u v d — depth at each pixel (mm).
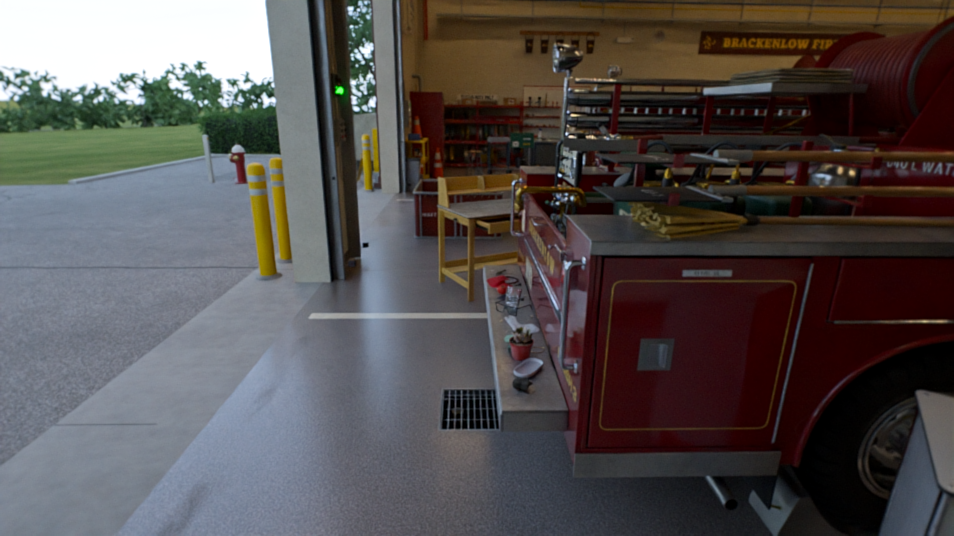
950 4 13480
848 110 2705
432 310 4063
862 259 1540
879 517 1896
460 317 3934
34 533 1910
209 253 5544
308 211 4475
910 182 2170
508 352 2231
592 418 1678
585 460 1723
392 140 9290
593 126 3157
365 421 2616
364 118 11945
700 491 2165
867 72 2517
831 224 1683
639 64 13667
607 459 1725
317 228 4524
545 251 2344
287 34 4039
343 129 4894
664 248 1498
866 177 2407
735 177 1894
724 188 1629
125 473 2226
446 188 4355
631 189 1704
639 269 1524
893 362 1747
